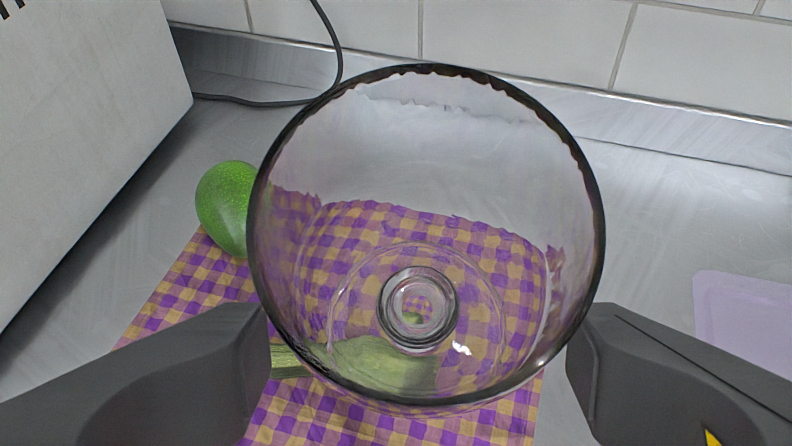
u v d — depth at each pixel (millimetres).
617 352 102
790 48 502
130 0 516
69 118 477
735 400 85
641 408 101
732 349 462
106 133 523
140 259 525
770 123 555
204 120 654
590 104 596
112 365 97
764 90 537
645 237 539
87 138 502
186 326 113
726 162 600
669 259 522
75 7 458
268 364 127
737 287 501
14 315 465
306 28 633
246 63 688
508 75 606
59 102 464
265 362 125
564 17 541
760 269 514
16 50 415
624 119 598
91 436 82
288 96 682
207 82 702
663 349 102
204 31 670
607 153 615
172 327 113
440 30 589
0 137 418
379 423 423
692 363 96
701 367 95
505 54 588
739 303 490
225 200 484
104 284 507
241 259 523
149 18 545
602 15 529
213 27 669
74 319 483
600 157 610
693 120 575
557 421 424
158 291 500
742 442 82
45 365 455
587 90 588
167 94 597
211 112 663
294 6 617
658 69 553
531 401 434
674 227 546
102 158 525
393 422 424
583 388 115
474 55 599
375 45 625
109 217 558
